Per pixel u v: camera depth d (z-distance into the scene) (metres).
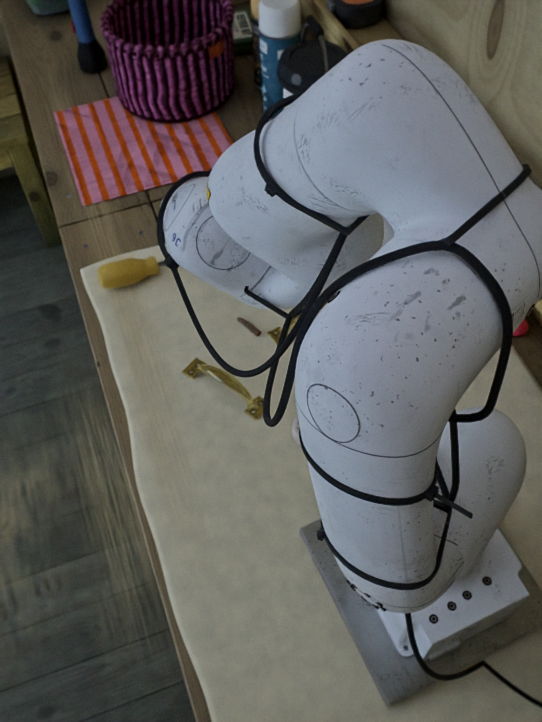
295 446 0.835
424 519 0.372
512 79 0.833
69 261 1.023
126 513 1.753
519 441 0.509
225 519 0.785
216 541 0.771
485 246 0.338
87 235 1.052
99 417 1.917
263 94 1.171
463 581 0.643
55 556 1.694
